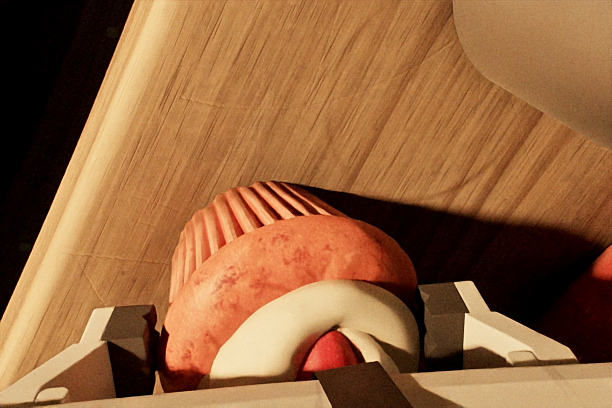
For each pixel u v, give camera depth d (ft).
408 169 0.724
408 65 0.661
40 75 2.909
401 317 0.536
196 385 0.542
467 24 0.623
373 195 0.726
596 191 0.836
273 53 0.608
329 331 0.514
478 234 0.807
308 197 0.646
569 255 0.879
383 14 0.625
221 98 0.612
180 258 0.620
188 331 0.527
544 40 0.519
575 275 0.902
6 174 2.556
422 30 0.647
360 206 0.727
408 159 0.717
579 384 0.406
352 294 0.512
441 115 0.704
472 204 0.780
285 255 0.524
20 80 2.894
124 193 0.627
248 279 0.520
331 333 0.512
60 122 1.581
